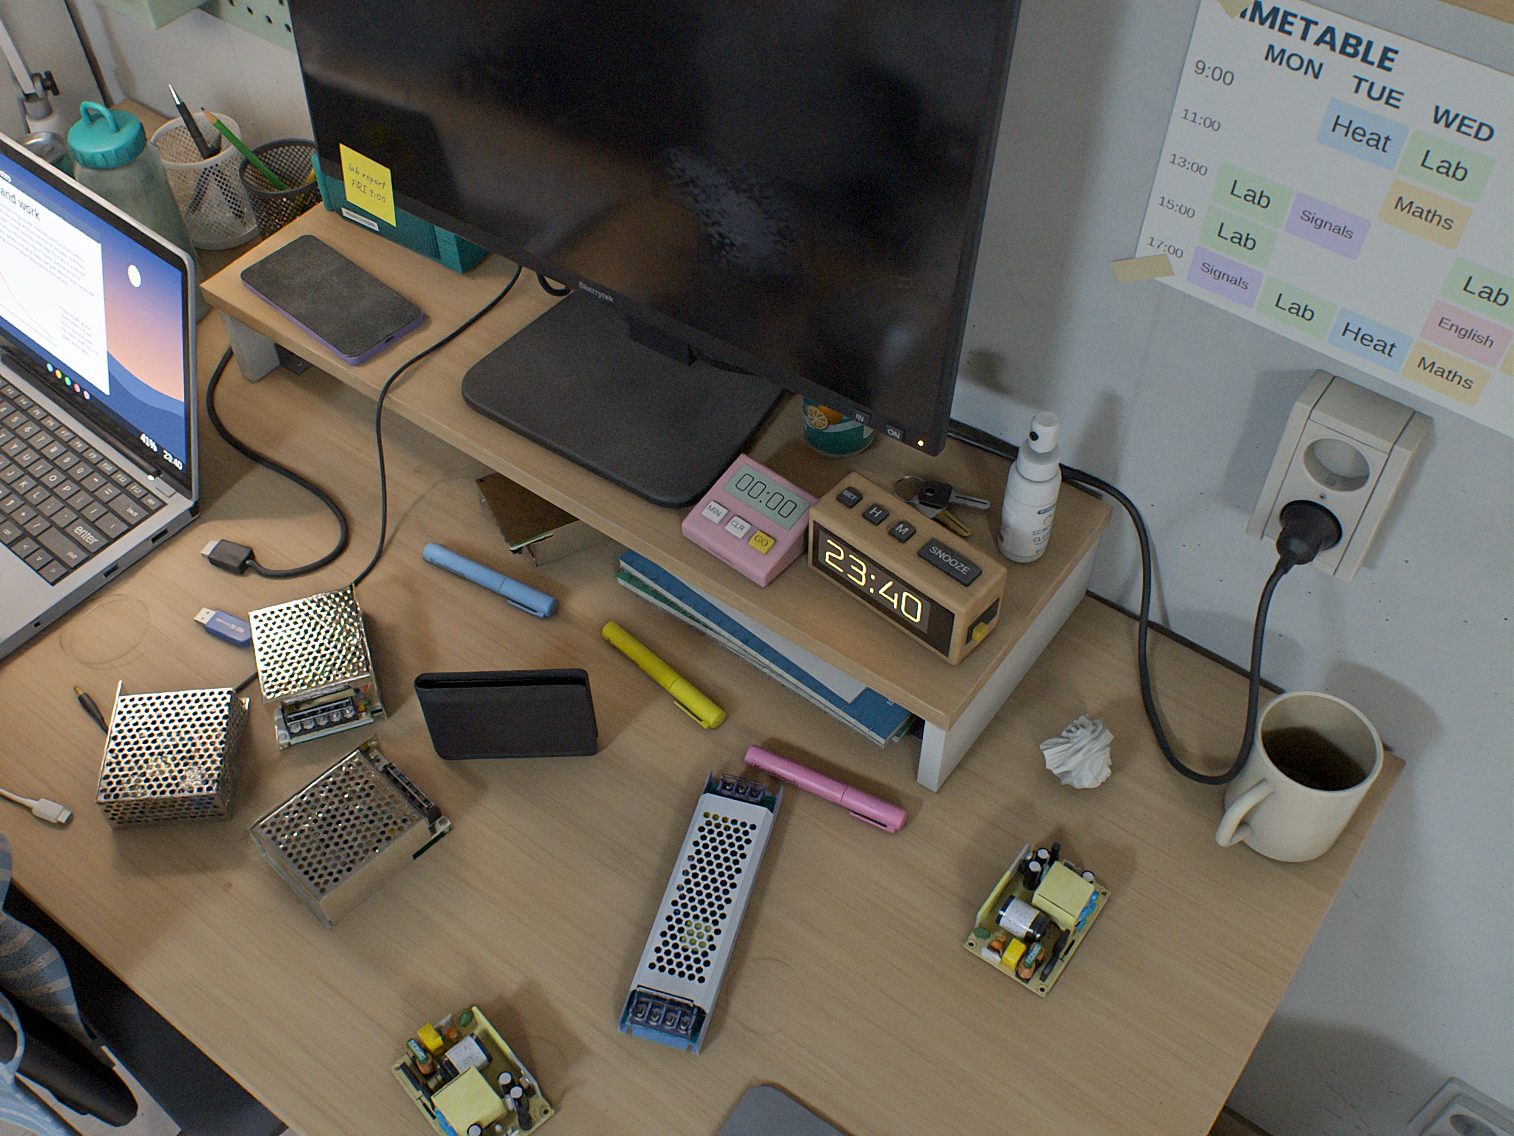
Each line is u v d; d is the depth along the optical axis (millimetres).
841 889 982
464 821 1017
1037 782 1031
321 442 1247
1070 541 1031
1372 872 1160
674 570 1035
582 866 995
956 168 790
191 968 952
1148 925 962
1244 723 1059
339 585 1150
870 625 988
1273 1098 1482
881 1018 925
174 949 960
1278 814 948
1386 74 745
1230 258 873
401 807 1017
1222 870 986
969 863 992
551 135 956
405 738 1060
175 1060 1189
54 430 1235
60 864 1000
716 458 1068
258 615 1094
